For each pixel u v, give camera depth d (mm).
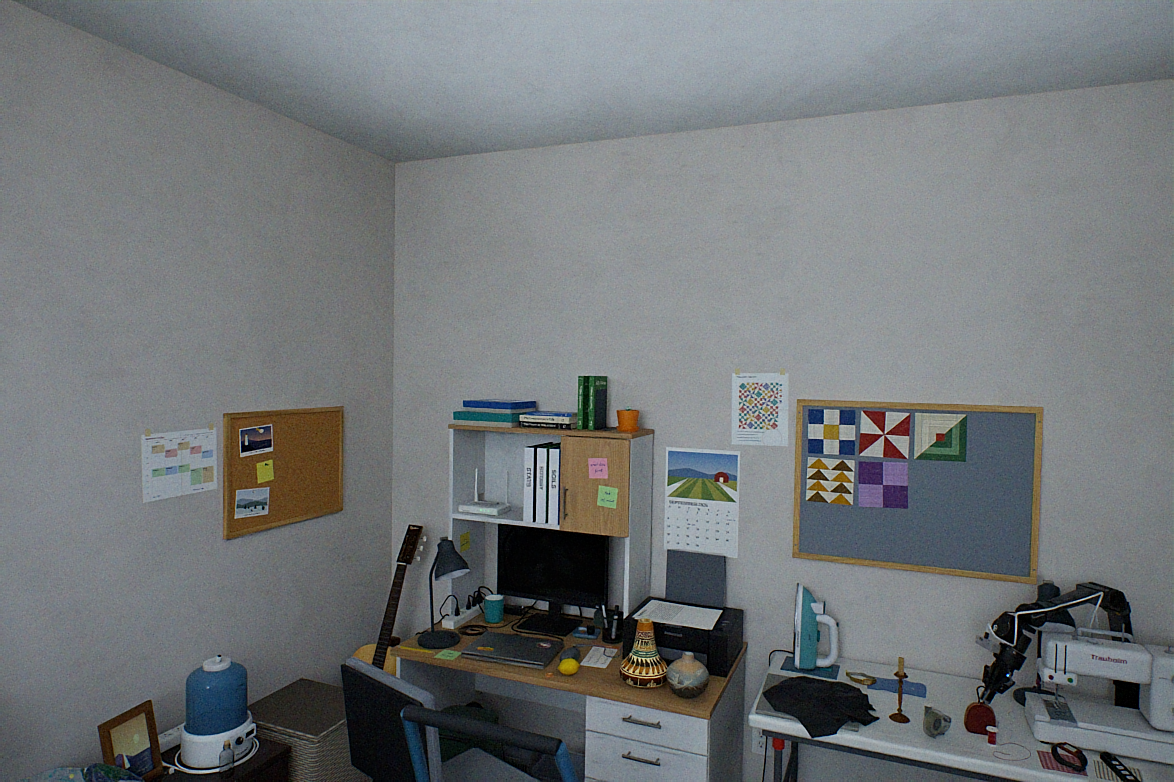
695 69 2311
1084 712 2119
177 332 2424
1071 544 2449
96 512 2193
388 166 3402
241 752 2241
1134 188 2360
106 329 2205
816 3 1883
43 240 2035
